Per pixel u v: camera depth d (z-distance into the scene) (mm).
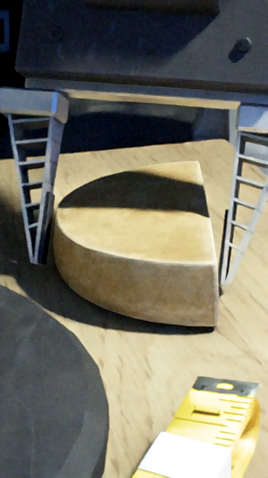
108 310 477
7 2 3348
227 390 368
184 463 332
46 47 499
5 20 3362
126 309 464
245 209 583
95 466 160
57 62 497
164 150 676
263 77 475
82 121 996
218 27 482
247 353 440
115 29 493
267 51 475
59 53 498
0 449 158
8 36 3391
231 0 482
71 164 655
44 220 506
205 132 874
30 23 503
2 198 604
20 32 504
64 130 972
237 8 481
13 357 183
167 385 418
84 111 1025
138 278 454
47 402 170
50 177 510
